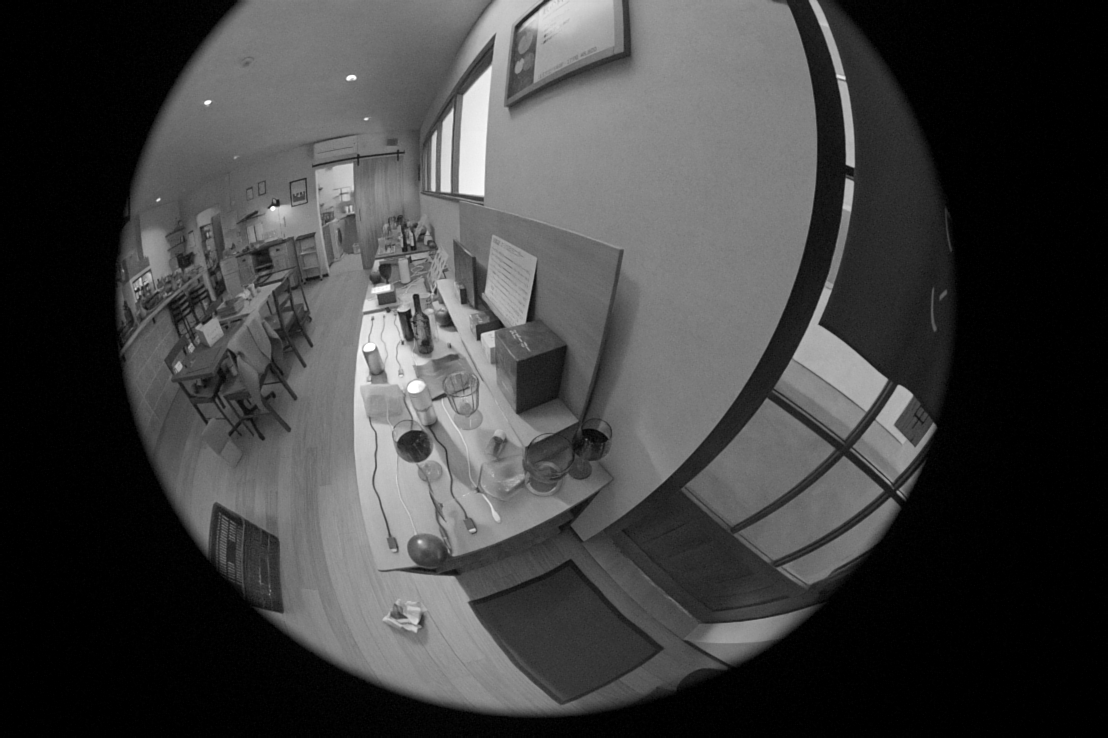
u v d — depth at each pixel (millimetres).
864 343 66
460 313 971
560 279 515
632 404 443
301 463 799
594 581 559
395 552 266
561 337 552
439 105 1683
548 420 542
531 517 413
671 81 231
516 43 509
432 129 2256
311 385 1394
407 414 648
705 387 300
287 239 2598
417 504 399
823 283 191
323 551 391
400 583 428
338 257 4250
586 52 325
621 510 499
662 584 441
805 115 97
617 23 229
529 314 672
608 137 371
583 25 296
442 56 1134
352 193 4237
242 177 1683
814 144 104
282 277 1637
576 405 544
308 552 328
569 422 538
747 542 234
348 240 4732
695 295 303
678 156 274
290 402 1165
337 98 1304
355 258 4445
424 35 807
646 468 417
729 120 189
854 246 75
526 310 635
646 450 416
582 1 259
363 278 3468
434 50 1024
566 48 362
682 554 412
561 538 794
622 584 520
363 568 423
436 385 768
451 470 508
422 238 2597
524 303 643
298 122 1402
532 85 486
